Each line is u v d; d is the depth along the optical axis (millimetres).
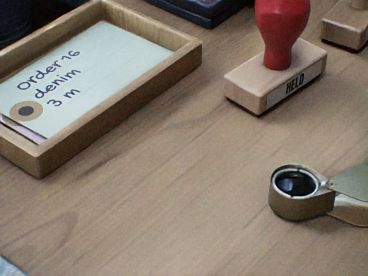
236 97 429
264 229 363
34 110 420
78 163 398
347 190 357
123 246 354
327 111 432
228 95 433
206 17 493
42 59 458
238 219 368
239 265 346
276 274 342
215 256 350
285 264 346
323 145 409
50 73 447
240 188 384
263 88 419
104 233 360
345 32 470
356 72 461
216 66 466
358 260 348
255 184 386
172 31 463
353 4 484
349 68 464
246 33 494
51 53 463
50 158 387
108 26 486
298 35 415
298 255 350
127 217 368
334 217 368
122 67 452
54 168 393
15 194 380
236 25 502
